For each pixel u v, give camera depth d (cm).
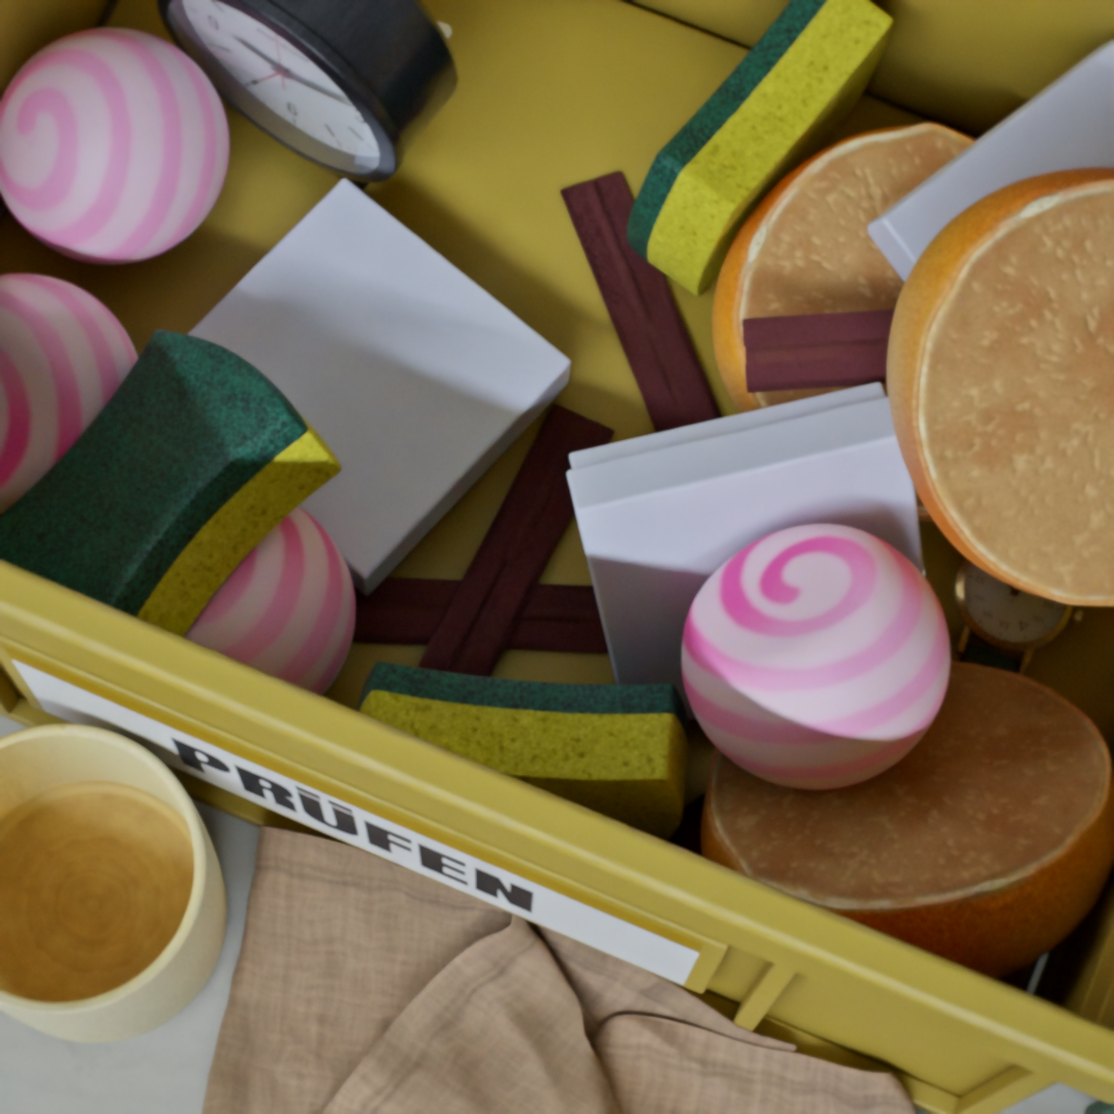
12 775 75.5
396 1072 76.2
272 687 63.8
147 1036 78.6
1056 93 74.8
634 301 82.9
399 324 80.2
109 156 77.3
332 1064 76.9
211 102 79.4
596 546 73.2
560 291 83.2
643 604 74.9
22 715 79.4
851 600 69.4
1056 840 69.5
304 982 77.9
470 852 68.8
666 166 76.5
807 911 62.4
